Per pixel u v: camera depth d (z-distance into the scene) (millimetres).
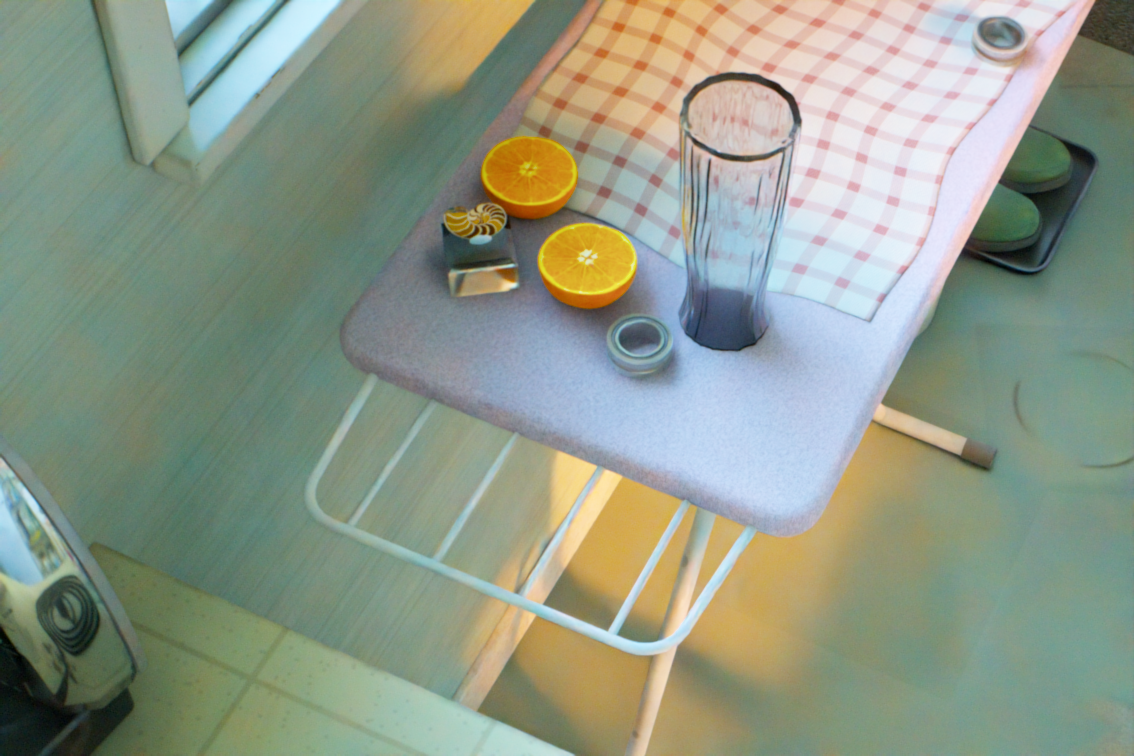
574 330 1399
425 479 1811
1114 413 2592
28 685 1100
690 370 1397
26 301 1083
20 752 1110
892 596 2388
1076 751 2321
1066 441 2554
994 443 2533
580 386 1374
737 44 1576
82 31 1029
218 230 1262
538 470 2123
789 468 1367
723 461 1361
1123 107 2900
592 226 1410
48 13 993
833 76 1574
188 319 1272
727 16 1591
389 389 1646
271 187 1307
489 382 1363
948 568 2422
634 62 1546
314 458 1555
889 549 2422
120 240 1153
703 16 1587
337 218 1422
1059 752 2316
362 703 1211
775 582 2370
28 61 994
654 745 2232
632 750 2153
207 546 1433
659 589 2338
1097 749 2327
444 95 1510
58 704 1112
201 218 1235
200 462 1370
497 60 1578
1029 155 2739
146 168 1148
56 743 1119
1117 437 2572
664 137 1509
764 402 1393
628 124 1510
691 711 2262
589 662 2273
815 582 2380
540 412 1357
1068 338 2646
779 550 2395
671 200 1476
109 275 1157
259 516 1499
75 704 1118
